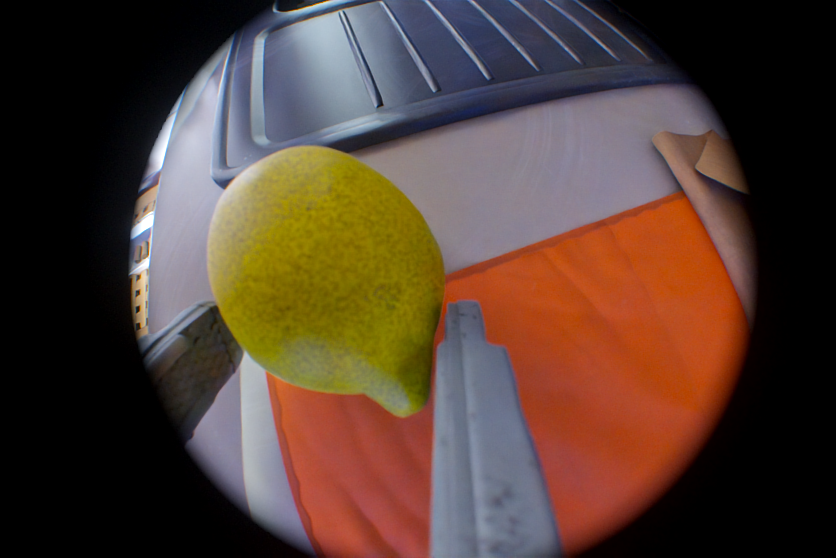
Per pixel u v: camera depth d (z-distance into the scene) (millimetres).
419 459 106
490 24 216
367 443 108
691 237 143
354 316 64
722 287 132
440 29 212
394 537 95
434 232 144
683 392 113
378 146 165
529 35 210
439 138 167
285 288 60
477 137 168
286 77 191
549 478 103
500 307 129
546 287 132
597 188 155
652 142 170
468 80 185
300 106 177
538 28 216
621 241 141
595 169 160
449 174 157
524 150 164
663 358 119
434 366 119
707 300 129
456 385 55
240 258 62
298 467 104
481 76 187
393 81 185
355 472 104
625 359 120
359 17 223
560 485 102
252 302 62
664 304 129
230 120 169
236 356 93
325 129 167
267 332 63
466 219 147
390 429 110
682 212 149
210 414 110
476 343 66
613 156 164
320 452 106
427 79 183
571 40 210
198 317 78
